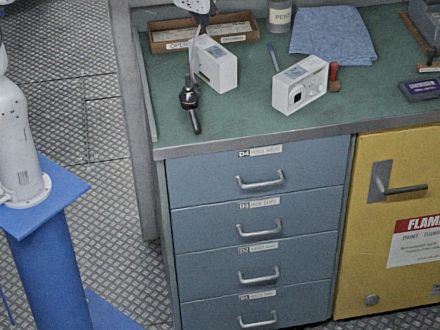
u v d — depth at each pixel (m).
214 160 1.770
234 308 2.200
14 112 1.486
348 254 2.146
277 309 2.247
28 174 1.611
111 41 3.738
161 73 1.929
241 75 1.916
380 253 2.172
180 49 2.005
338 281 2.242
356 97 1.837
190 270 2.038
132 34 2.113
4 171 1.591
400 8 2.157
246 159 1.788
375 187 1.962
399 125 1.800
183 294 2.106
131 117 2.308
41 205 1.654
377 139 1.844
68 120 3.260
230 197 1.869
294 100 1.780
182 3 1.692
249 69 1.936
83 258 2.657
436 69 1.903
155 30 2.075
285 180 1.865
